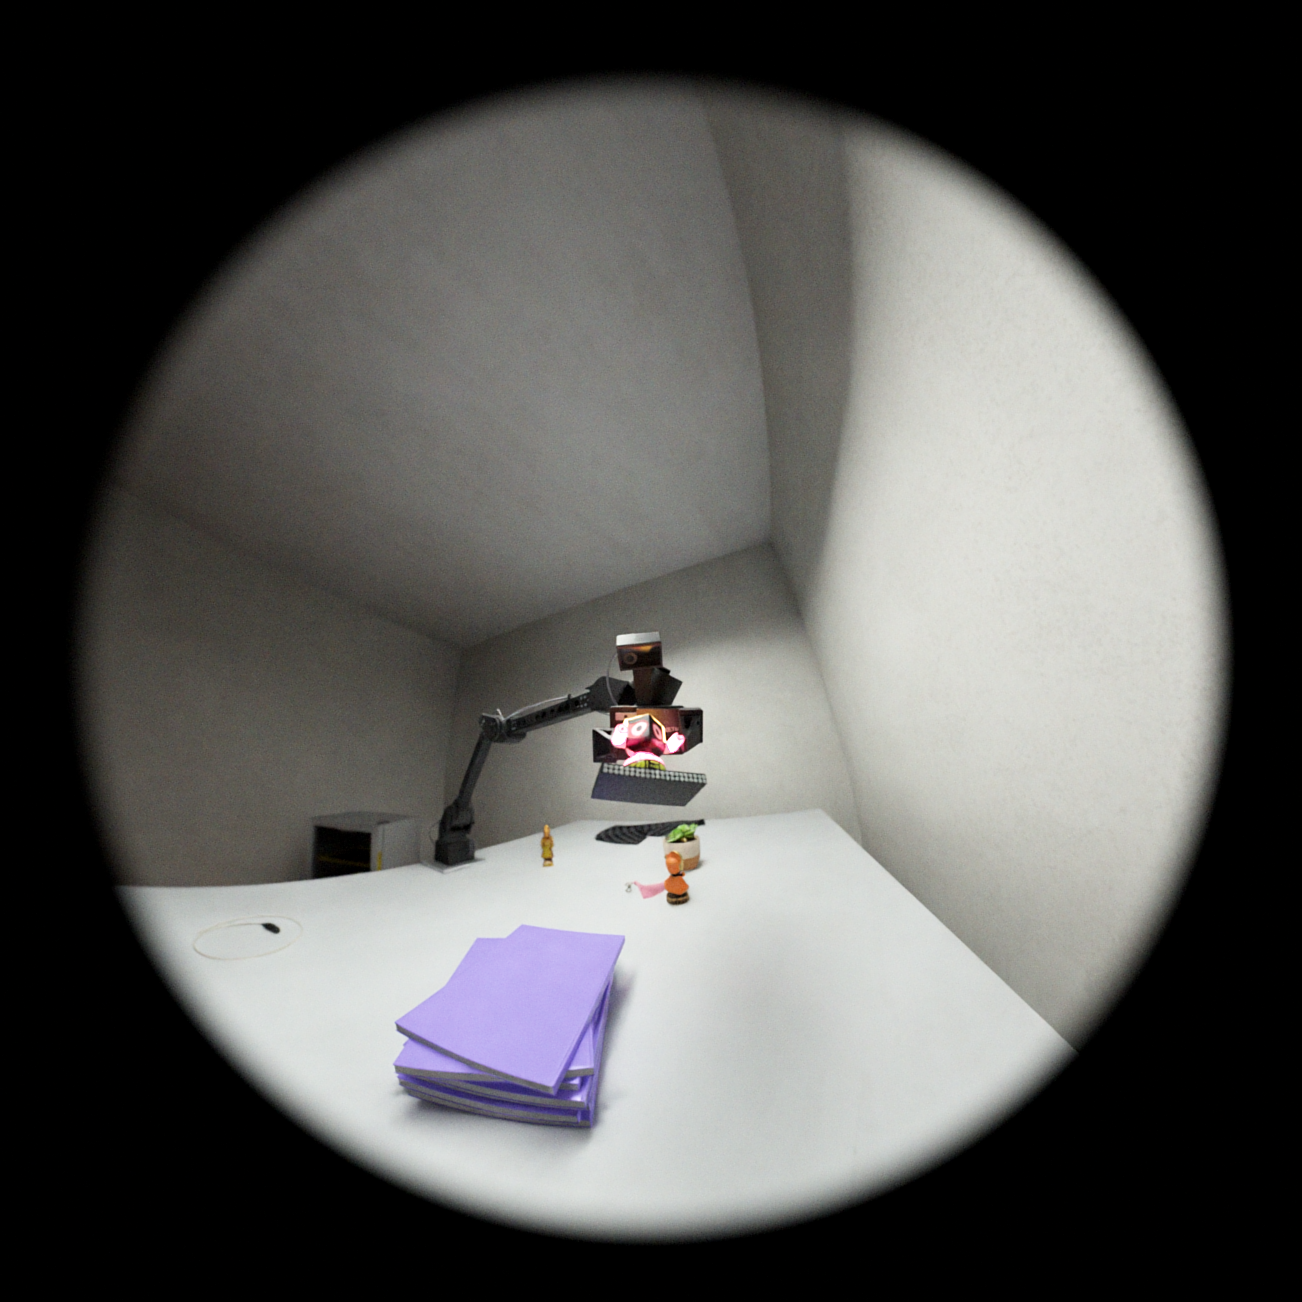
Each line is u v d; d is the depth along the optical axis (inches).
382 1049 3.83
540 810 67.95
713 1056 5.49
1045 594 7.22
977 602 11.91
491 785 77.98
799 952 10.46
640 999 8.88
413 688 86.54
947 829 16.37
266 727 41.75
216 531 30.13
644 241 16.71
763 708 55.19
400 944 10.56
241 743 35.19
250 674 40.05
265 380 15.65
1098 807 4.43
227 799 28.84
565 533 60.44
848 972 8.02
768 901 16.60
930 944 7.49
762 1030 6.27
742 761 53.26
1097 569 4.46
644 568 75.16
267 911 8.04
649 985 9.82
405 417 30.49
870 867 17.29
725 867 24.52
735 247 17.01
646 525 60.83
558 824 64.44
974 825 13.10
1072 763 6.12
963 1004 3.87
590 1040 5.35
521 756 76.83
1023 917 7.04
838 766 45.52
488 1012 5.80
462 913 15.91
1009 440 6.55
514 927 15.00
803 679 53.73
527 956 9.50
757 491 53.35
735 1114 3.18
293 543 43.19
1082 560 5.03
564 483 48.47
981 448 8.24
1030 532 7.24
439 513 49.09
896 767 25.94
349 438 29.74
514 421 36.03
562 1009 6.46
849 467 21.93
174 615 23.19
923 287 5.89
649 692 15.44
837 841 24.83
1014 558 8.57
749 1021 6.86
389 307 16.70
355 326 16.75
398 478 39.51
